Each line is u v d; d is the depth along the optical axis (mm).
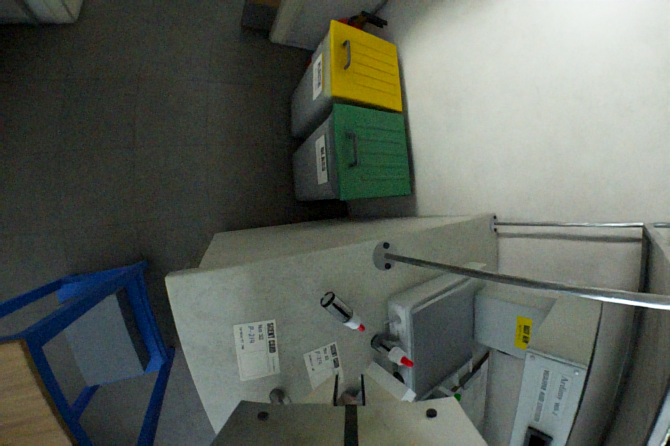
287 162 1168
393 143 826
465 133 707
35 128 482
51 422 147
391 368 393
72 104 570
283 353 281
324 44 761
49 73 491
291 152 1181
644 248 318
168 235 832
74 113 579
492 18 556
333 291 331
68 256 573
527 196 567
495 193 646
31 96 457
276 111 1130
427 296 368
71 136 579
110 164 686
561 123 469
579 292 155
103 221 669
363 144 750
